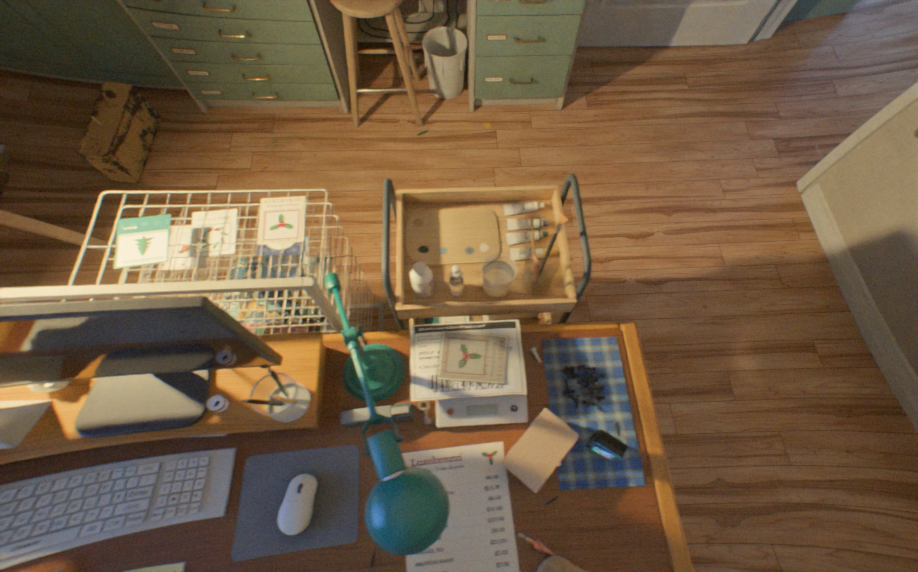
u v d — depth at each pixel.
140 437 1.008
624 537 1.045
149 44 2.192
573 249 2.178
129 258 1.161
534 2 1.924
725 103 2.575
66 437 1.009
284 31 2.016
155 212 2.176
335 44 2.254
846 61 2.704
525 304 1.179
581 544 1.036
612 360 1.203
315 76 2.221
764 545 1.721
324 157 2.339
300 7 1.929
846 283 2.113
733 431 1.870
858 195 2.066
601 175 2.356
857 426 1.902
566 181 1.258
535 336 1.223
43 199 2.179
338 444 1.100
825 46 2.750
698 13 2.559
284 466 1.074
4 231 2.110
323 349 1.164
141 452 1.084
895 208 1.927
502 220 1.341
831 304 2.110
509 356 1.125
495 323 1.163
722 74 2.661
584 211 2.266
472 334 1.139
